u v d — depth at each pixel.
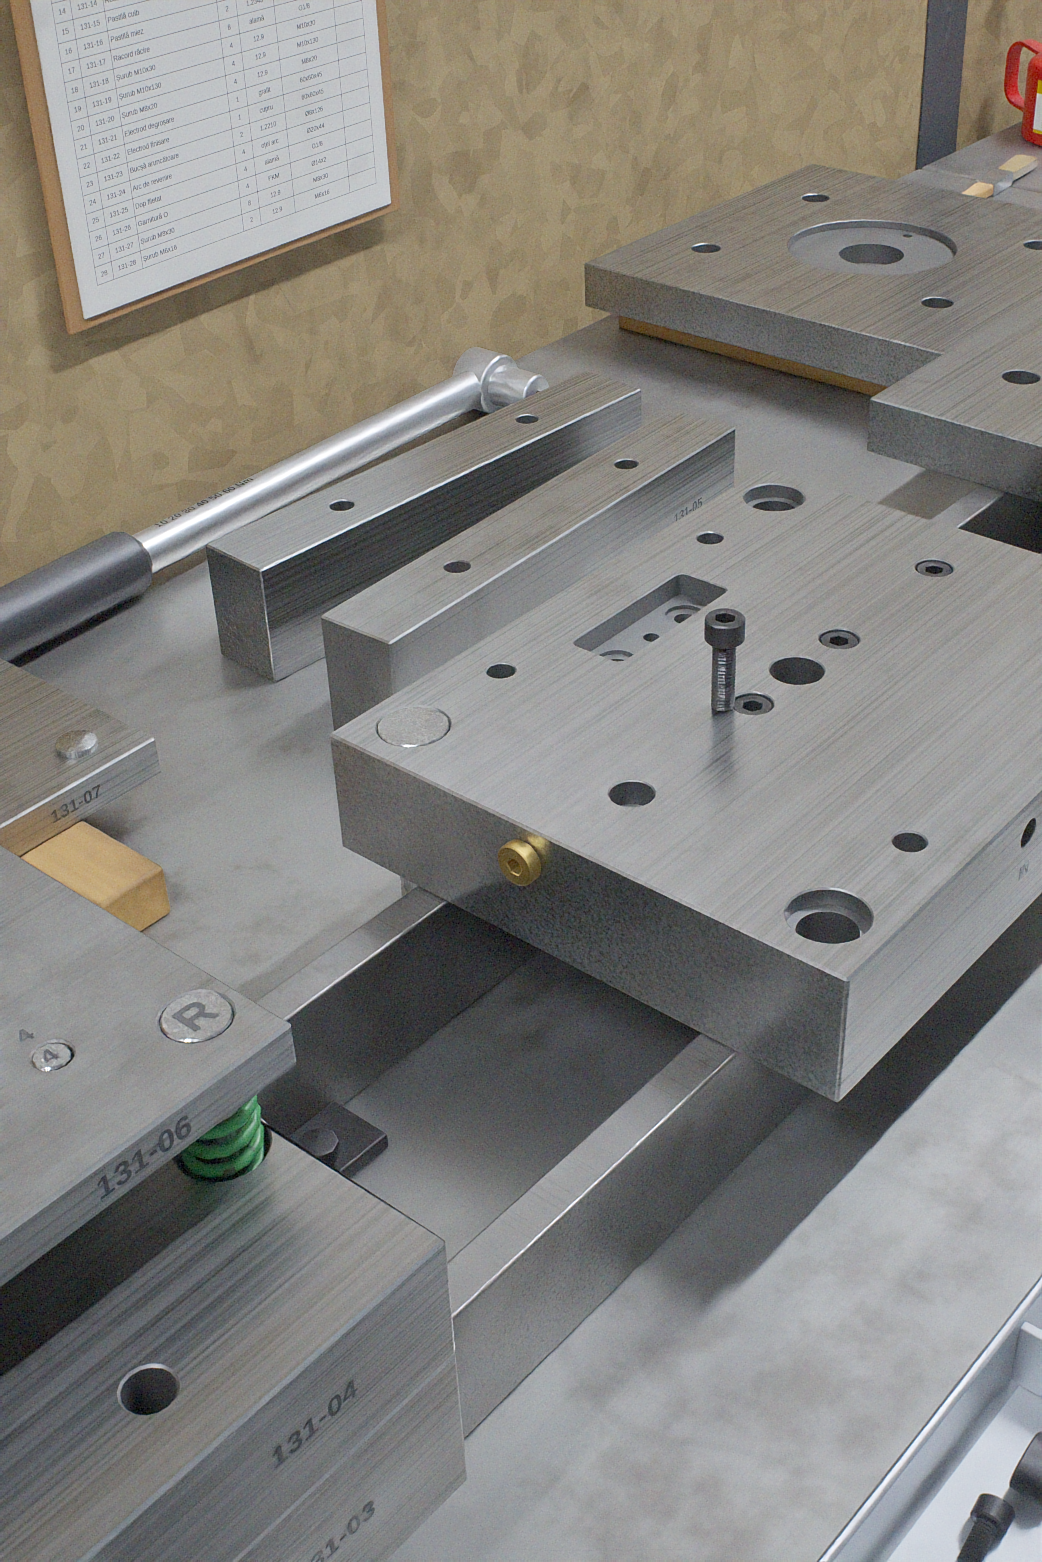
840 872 0.526
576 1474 0.477
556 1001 0.630
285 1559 0.370
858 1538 0.432
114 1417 0.341
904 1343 0.507
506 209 1.091
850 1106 0.583
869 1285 0.524
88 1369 0.350
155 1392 0.355
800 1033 0.511
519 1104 0.590
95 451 0.920
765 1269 0.531
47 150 0.827
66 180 0.839
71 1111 0.355
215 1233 0.377
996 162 1.395
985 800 0.552
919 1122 0.576
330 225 0.975
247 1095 0.371
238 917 0.674
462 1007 0.626
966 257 1.080
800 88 1.280
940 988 0.546
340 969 0.571
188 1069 0.364
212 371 0.960
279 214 0.945
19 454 0.885
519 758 0.580
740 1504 0.468
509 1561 0.457
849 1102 0.585
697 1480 0.474
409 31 0.981
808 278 1.059
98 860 0.669
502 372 1.015
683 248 1.109
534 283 1.135
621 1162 0.501
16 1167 0.343
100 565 0.845
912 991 0.528
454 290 1.081
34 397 0.879
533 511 0.810
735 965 0.516
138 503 0.953
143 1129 0.351
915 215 1.146
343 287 1.011
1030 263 1.068
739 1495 0.470
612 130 1.140
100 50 0.828
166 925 0.671
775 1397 0.494
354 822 0.610
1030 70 1.411
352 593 0.821
